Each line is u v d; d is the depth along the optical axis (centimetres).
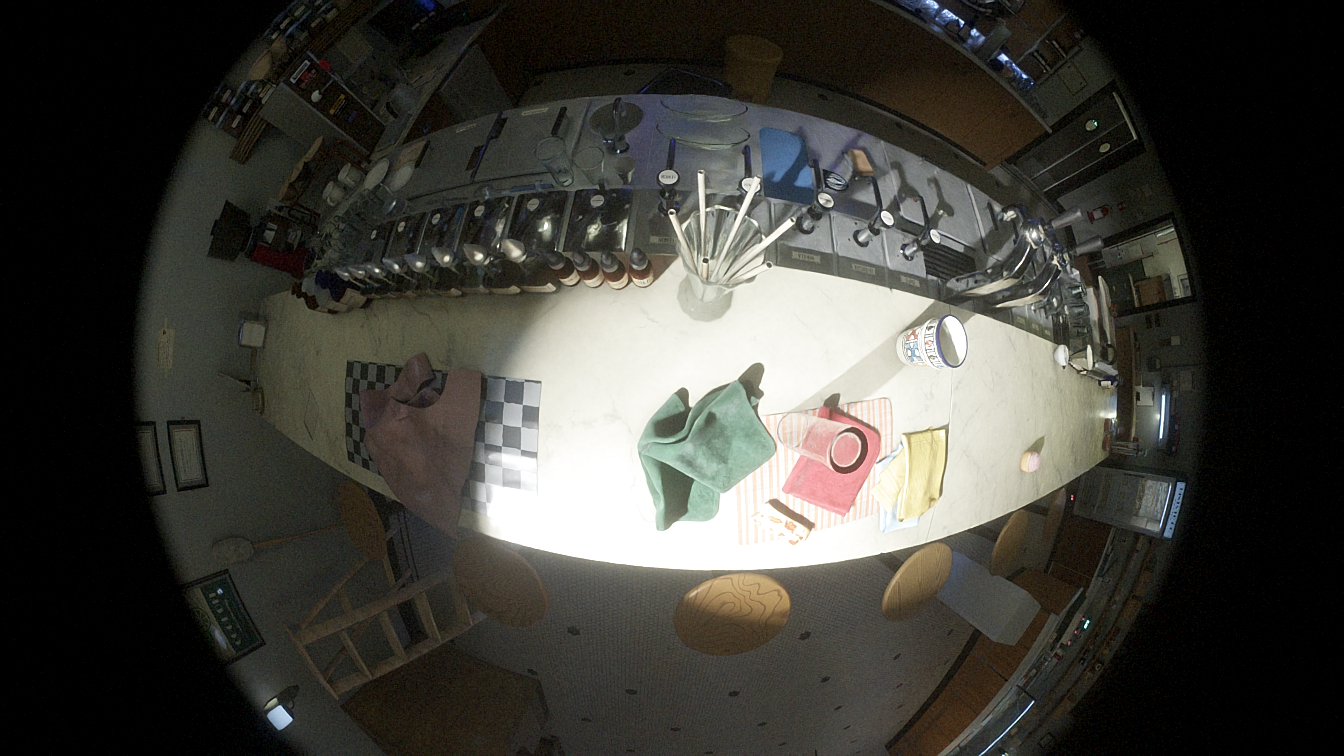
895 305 45.5
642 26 112.5
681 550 43.8
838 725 123.9
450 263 34.9
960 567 118.3
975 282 40.6
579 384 45.1
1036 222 22.5
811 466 43.3
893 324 45.3
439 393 45.1
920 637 129.2
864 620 132.0
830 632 132.1
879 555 93.7
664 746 125.5
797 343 45.2
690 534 44.0
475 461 44.5
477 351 45.4
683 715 128.6
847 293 45.6
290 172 42.8
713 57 136.9
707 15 101.1
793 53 120.3
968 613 87.4
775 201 53.1
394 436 37.5
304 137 33.9
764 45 109.1
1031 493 42.9
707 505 44.0
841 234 52.0
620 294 45.7
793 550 43.7
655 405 44.9
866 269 51.7
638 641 133.1
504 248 32.3
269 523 42.5
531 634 133.0
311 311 46.4
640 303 45.6
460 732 59.6
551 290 43.3
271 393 45.4
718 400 41.4
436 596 133.8
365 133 57.7
